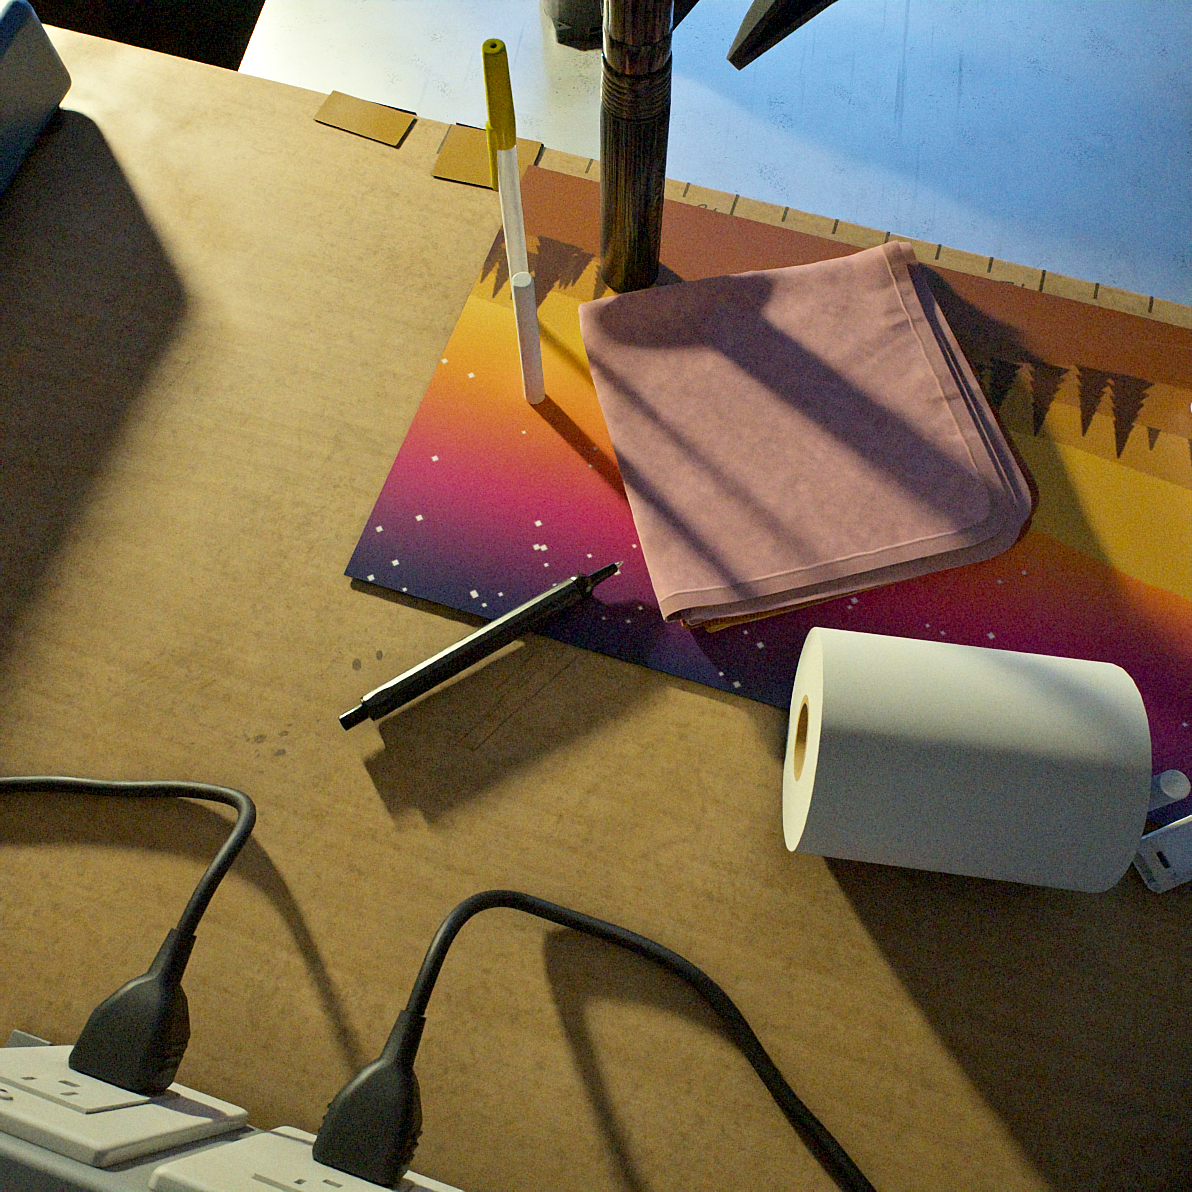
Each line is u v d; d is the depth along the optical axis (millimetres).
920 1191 357
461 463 462
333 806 407
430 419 471
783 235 510
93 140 536
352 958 386
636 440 450
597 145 664
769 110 675
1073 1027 376
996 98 678
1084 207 644
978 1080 370
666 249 507
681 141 665
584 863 399
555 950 387
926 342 470
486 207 519
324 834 403
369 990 382
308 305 497
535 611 424
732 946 387
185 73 554
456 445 466
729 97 679
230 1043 375
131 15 1732
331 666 429
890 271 483
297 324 493
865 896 394
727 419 455
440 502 455
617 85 389
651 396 460
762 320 475
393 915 391
